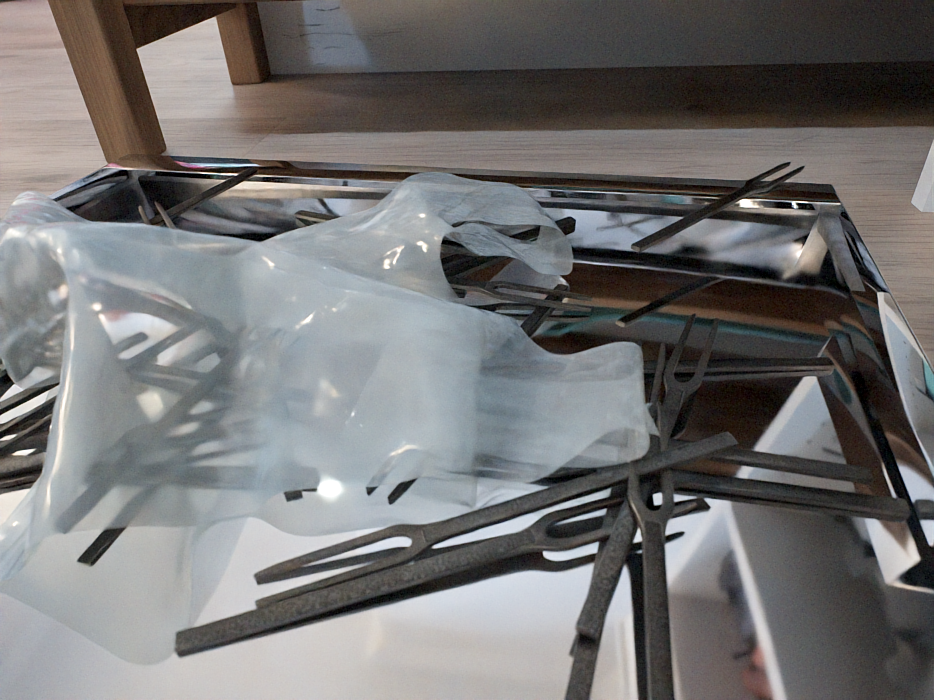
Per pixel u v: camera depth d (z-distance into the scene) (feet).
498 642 0.751
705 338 1.224
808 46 2.880
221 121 2.547
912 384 0.973
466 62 3.055
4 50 3.992
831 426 1.018
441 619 0.778
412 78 2.989
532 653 0.739
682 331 1.245
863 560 0.820
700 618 0.765
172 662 0.748
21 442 1.052
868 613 0.762
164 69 3.363
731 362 1.137
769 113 2.345
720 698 0.690
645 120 2.338
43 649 0.767
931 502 0.826
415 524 0.855
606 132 2.246
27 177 2.114
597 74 2.909
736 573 0.812
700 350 1.194
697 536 0.860
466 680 0.717
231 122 2.530
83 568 0.858
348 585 0.798
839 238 1.489
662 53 2.952
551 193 1.768
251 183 1.960
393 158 2.119
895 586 0.789
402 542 0.871
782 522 0.873
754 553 0.835
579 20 2.909
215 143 2.324
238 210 1.810
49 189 2.017
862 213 1.644
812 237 1.538
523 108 2.523
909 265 1.423
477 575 0.825
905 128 2.154
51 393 1.168
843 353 1.169
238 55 2.951
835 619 0.757
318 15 3.001
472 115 2.475
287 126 2.457
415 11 2.952
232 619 0.773
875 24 2.807
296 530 0.895
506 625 0.768
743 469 0.953
